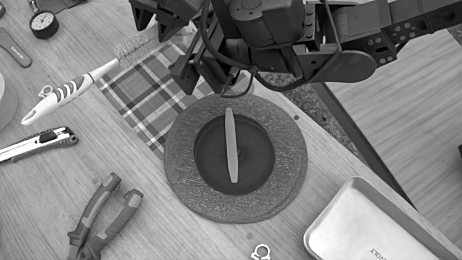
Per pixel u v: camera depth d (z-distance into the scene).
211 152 0.570
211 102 0.611
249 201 0.540
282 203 0.543
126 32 0.689
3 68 0.652
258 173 0.556
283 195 0.545
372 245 0.508
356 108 0.690
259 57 0.430
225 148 0.573
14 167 0.563
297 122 0.607
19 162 0.567
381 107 0.692
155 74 0.644
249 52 0.438
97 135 0.592
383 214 0.528
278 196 0.544
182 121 0.595
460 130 0.672
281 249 0.516
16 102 0.613
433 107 0.694
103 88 0.630
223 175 0.554
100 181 0.557
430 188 0.619
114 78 0.640
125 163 0.571
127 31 0.690
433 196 0.612
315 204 0.546
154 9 0.505
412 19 0.343
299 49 0.383
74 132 0.593
